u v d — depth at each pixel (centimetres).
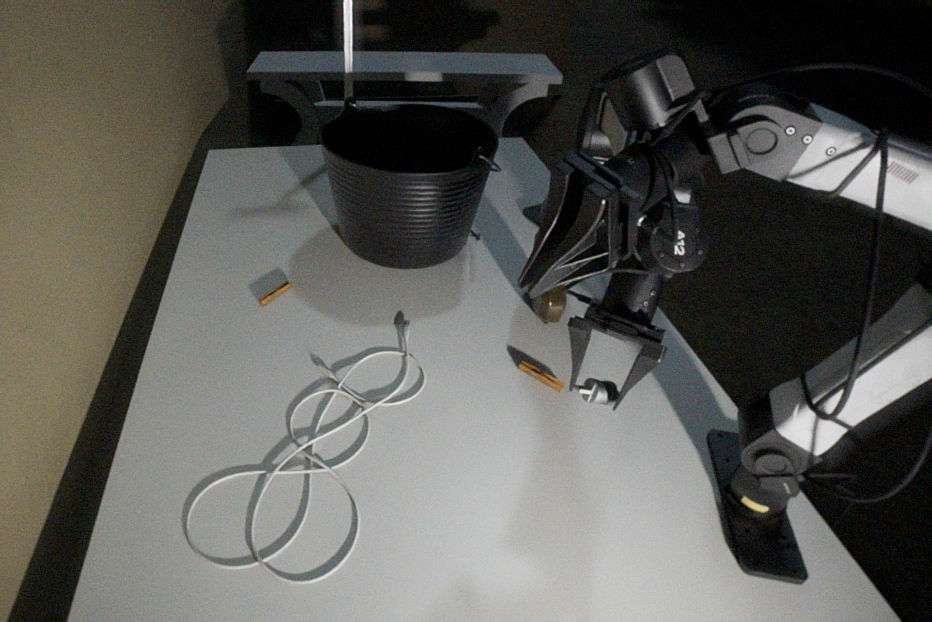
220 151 155.8
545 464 72.0
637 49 552.2
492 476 70.8
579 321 59.7
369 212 101.5
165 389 83.7
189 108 157.7
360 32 403.3
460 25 403.9
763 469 58.5
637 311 59.7
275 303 100.8
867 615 54.1
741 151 45.0
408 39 407.6
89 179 88.5
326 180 140.4
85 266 85.8
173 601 57.9
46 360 72.0
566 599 57.5
